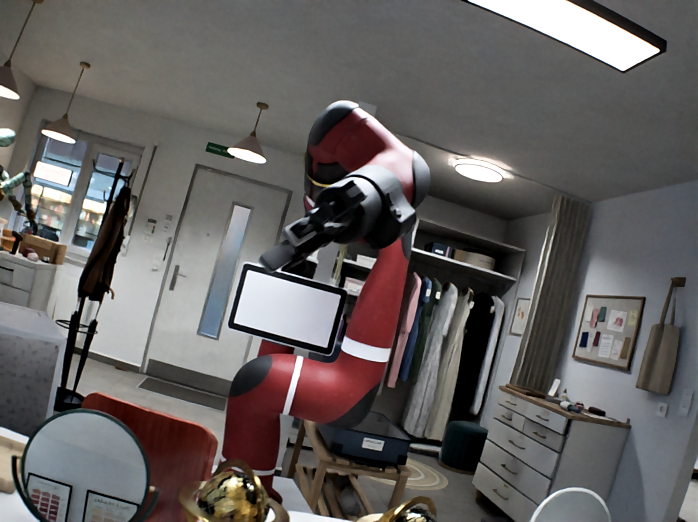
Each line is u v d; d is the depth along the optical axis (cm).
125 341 505.6
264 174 538.0
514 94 278.9
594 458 300.8
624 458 303.2
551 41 215.4
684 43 179.6
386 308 116.8
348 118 78.5
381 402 548.2
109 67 397.3
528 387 409.5
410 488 382.1
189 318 521.5
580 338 391.5
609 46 112.8
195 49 327.3
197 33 301.5
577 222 419.2
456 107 320.2
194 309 522.8
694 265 292.2
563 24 110.9
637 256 351.3
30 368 154.8
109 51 360.3
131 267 509.9
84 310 486.7
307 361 119.6
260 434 121.1
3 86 266.6
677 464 257.9
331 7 239.4
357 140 78.0
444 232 537.5
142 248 512.7
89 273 330.9
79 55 380.6
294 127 451.7
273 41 291.8
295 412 116.1
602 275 387.7
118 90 458.3
